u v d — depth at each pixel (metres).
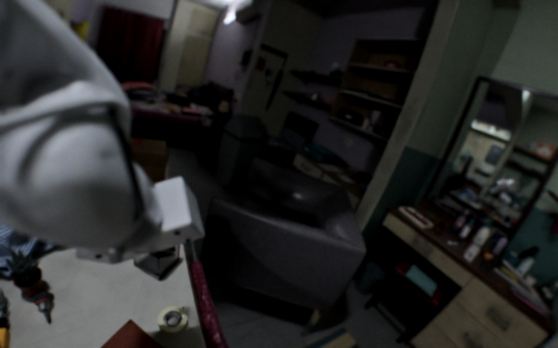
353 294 1.440
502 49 1.022
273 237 0.819
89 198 0.082
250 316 1.072
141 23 4.224
